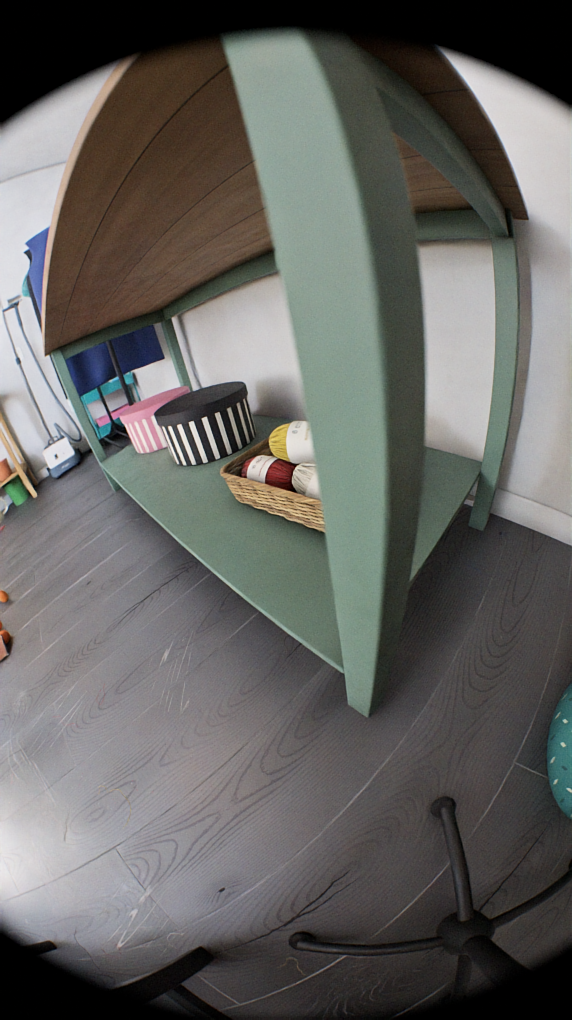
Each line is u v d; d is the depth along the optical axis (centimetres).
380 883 19.4
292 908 17.5
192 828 28.8
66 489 148.3
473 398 58.4
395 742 37.1
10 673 52.7
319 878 21.6
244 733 42.1
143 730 43.1
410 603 56.6
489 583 55.6
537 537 61.4
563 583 49.6
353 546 17.0
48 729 41.3
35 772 32.3
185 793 33.8
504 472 63.0
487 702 37.7
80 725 43.1
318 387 11.9
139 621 64.1
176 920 13.7
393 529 15.0
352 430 12.1
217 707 46.3
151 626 62.6
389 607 20.2
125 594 71.9
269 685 48.7
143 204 17.4
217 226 32.3
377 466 12.3
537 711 33.2
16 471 142.9
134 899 15.6
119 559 84.3
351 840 26.1
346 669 32.0
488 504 61.9
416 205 28.1
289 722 42.9
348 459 13.3
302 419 104.4
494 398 47.2
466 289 42.9
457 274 41.7
